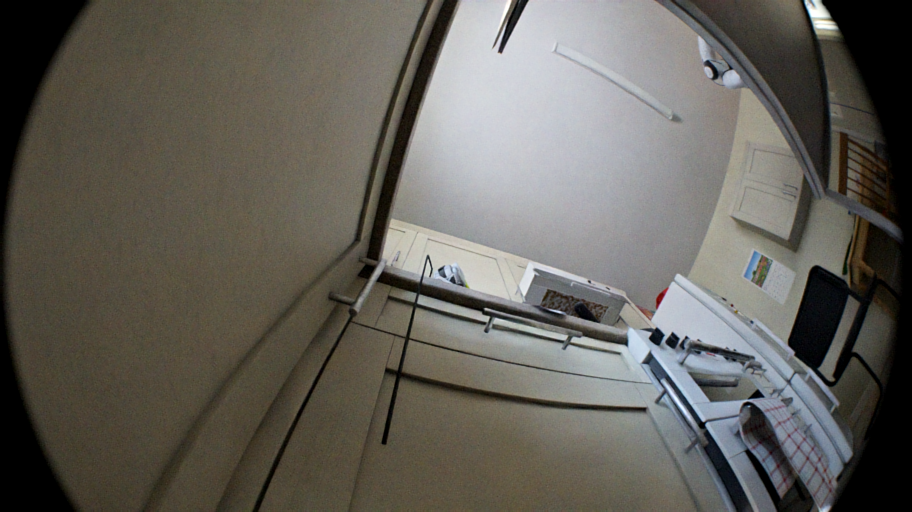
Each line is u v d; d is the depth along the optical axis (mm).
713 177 2045
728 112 1744
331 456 205
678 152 1992
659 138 1962
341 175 278
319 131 193
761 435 238
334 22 135
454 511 195
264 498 139
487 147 2074
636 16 1510
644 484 239
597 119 1949
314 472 184
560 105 1926
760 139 1456
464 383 356
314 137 189
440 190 2205
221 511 106
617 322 1455
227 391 134
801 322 529
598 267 2438
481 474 241
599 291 1294
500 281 1509
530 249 2381
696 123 1858
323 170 229
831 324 331
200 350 111
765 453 190
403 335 412
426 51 382
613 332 588
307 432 218
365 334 385
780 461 149
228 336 140
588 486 240
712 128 1849
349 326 388
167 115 56
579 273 2462
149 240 66
